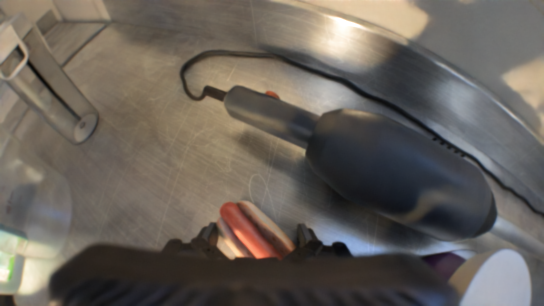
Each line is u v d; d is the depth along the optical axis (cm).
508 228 15.1
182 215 22.7
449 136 27.9
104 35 43.0
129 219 22.1
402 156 16.1
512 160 22.8
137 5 36.7
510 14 11.0
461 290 6.3
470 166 15.7
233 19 32.0
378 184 16.8
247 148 26.6
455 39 19.1
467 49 18.9
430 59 21.7
